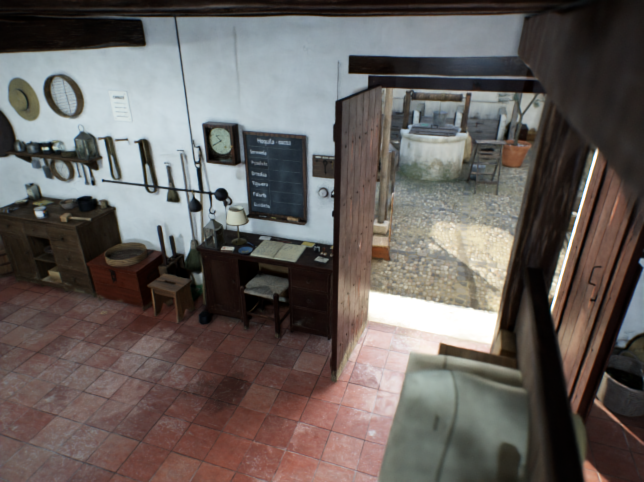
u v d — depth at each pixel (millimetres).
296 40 3453
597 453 3022
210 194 2723
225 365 3784
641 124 494
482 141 7503
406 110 8456
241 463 2942
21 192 5166
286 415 3299
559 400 1098
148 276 4478
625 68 593
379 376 3665
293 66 3545
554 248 1644
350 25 3285
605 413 3331
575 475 917
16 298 4722
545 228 1626
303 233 4183
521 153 8874
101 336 4141
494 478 1199
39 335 4159
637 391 3148
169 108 4071
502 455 1249
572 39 1005
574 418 1281
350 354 3858
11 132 4771
